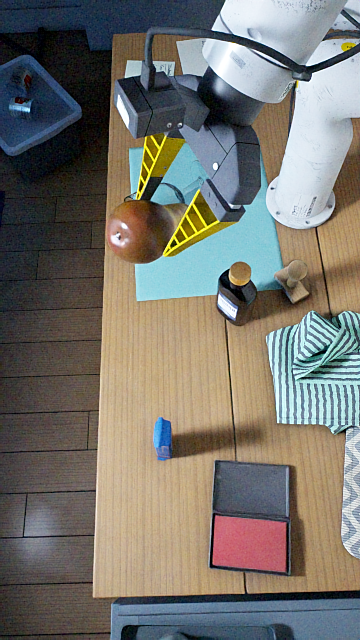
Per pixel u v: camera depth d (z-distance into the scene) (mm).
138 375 786
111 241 496
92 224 1985
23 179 2086
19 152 1866
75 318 1819
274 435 743
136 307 835
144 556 681
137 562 678
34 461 1615
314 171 770
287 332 796
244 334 810
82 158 2124
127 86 365
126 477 724
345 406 735
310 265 858
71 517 1543
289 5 321
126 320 826
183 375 784
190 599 865
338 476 717
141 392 775
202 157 421
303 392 744
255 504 701
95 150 2139
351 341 764
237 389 773
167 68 1060
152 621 813
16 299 1857
